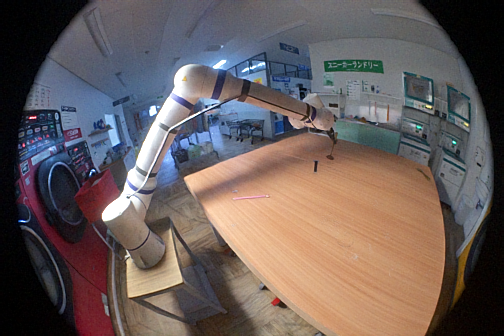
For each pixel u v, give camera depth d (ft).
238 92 1.435
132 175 1.682
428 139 4.051
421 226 1.061
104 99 6.949
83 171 3.197
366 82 5.948
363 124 6.283
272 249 1.484
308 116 1.844
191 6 2.526
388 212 1.528
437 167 3.293
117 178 6.165
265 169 3.197
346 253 1.237
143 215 1.680
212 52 8.390
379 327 0.394
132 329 1.322
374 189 2.042
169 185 8.491
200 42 6.173
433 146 3.841
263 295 2.848
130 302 2.138
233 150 12.802
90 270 1.733
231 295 2.898
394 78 4.483
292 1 2.792
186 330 1.875
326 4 2.528
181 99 1.552
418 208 1.337
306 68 13.104
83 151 3.569
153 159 1.715
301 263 1.272
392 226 1.307
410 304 0.378
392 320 0.372
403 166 2.494
